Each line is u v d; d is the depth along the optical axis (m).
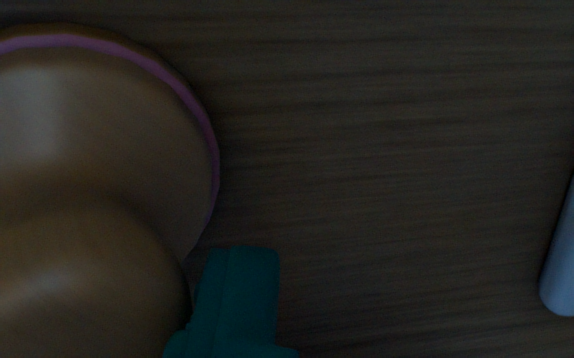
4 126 0.111
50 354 0.088
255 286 0.097
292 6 0.134
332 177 0.157
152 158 0.121
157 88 0.122
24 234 0.091
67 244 0.089
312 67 0.142
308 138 0.150
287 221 0.160
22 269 0.086
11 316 0.085
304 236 0.163
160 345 0.094
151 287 0.091
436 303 0.189
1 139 0.111
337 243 0.168
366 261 0.173
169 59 0.132
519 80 0.160
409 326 0.190
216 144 0.136
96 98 0.115
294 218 0.160
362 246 0.171
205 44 0.133
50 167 0.111
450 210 0.174
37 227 0.091
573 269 0.181
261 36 0.136
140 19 0.127
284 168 0.152
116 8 0.124
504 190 0.176
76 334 0.088
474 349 0.204
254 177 0.151
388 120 0.154
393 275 0.179
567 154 0.176
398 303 0.184
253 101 0.142
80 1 0.122
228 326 0.089
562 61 0.161
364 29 0.142
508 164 0.172
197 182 0.130
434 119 0.158
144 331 0.091
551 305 0.189
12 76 0.111
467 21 0.148
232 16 0.132
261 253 0.105
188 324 0.090
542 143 0.172
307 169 0.154
